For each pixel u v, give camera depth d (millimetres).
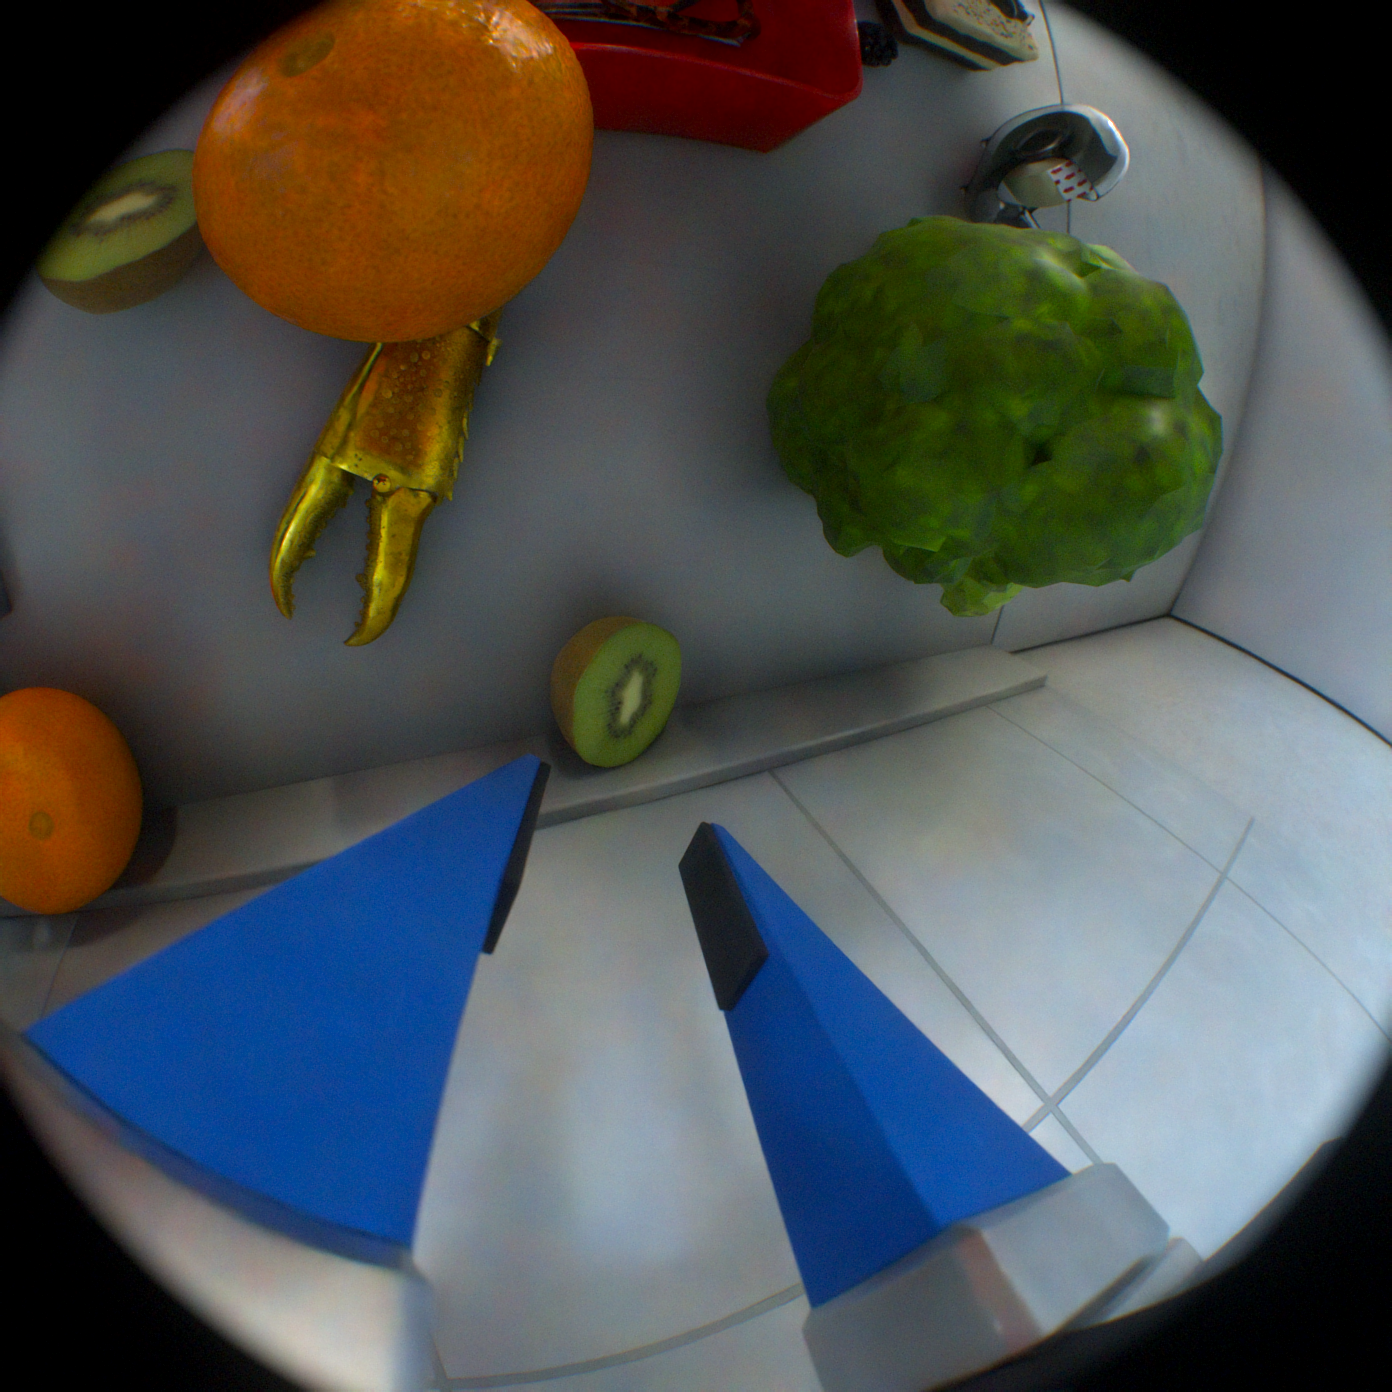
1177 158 143
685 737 205
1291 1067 59
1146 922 122
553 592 176
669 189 117
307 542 120
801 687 246
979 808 177
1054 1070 89
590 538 172
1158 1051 84
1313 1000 73
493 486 149
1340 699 273
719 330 150
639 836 165
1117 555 87
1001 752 210
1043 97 113
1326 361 222
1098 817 169
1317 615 301
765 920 54
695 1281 58
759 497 190
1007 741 219
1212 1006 89
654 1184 76
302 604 140
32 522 75
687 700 228
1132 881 138
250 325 92
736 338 153
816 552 214
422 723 180
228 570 123
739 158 116
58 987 70
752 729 211
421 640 164
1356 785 172
